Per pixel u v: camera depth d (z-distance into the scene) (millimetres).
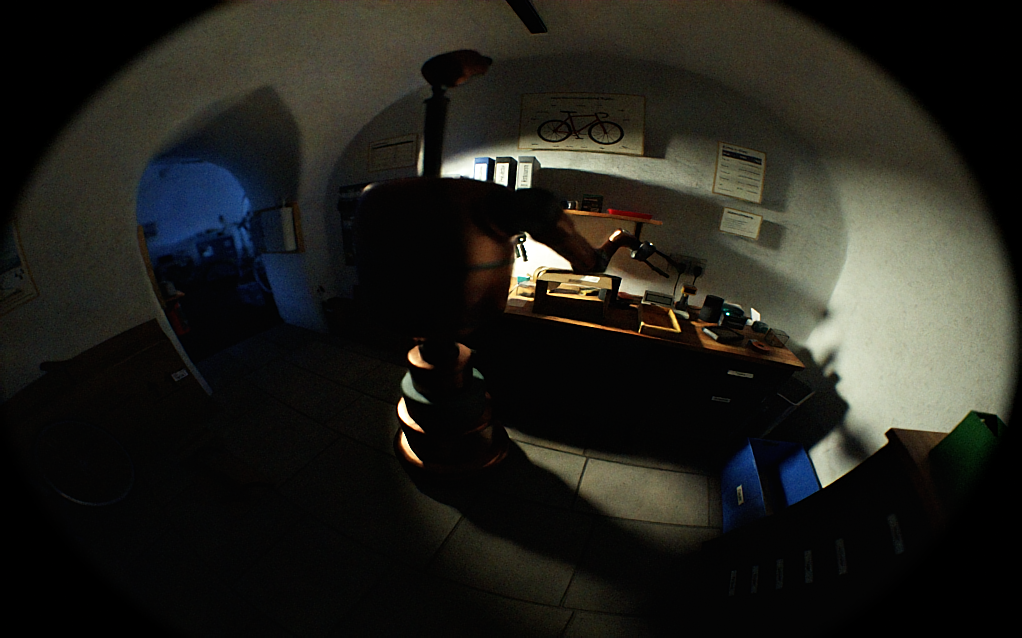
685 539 763
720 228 1126
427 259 536
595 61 779
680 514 902
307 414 1445
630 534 838
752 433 1160
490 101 1117
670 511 928
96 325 612
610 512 965
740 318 1069
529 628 428
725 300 1347
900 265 485
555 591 597
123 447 570
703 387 1034
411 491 1055
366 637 314
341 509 897
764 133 730
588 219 1394
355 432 1370
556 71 888
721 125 810
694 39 354
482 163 1155
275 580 458
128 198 537
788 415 1121
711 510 889
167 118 358
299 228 1821
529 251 1616
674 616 390
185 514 572
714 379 995
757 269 1180
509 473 1198
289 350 2119
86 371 530
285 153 1329
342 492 987
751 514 673
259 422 1303
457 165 1431
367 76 850
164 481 682
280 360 1960
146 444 768
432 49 714
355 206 1701
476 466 1049
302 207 1742
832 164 608
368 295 645
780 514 467
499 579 657
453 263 553
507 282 695
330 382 1770
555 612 498
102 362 635
